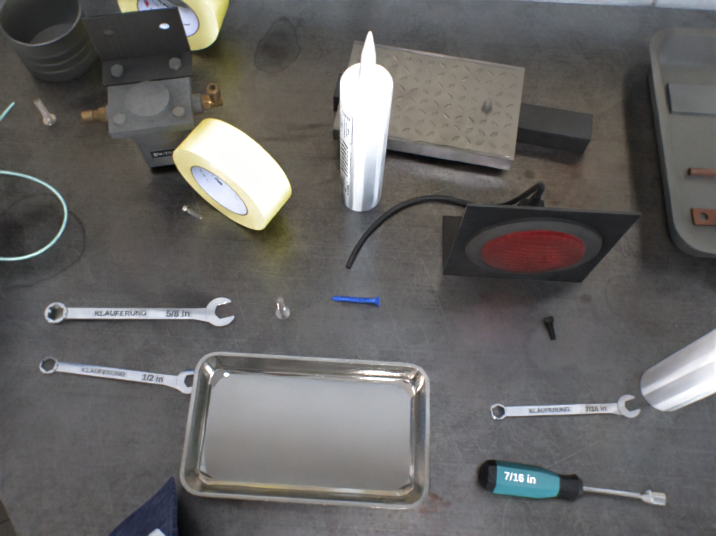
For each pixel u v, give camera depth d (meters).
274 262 0.811
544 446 0.730
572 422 0.739
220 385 0.744
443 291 0.798
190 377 0.758
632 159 0.867
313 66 0.922
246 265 0.810
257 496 0.676
